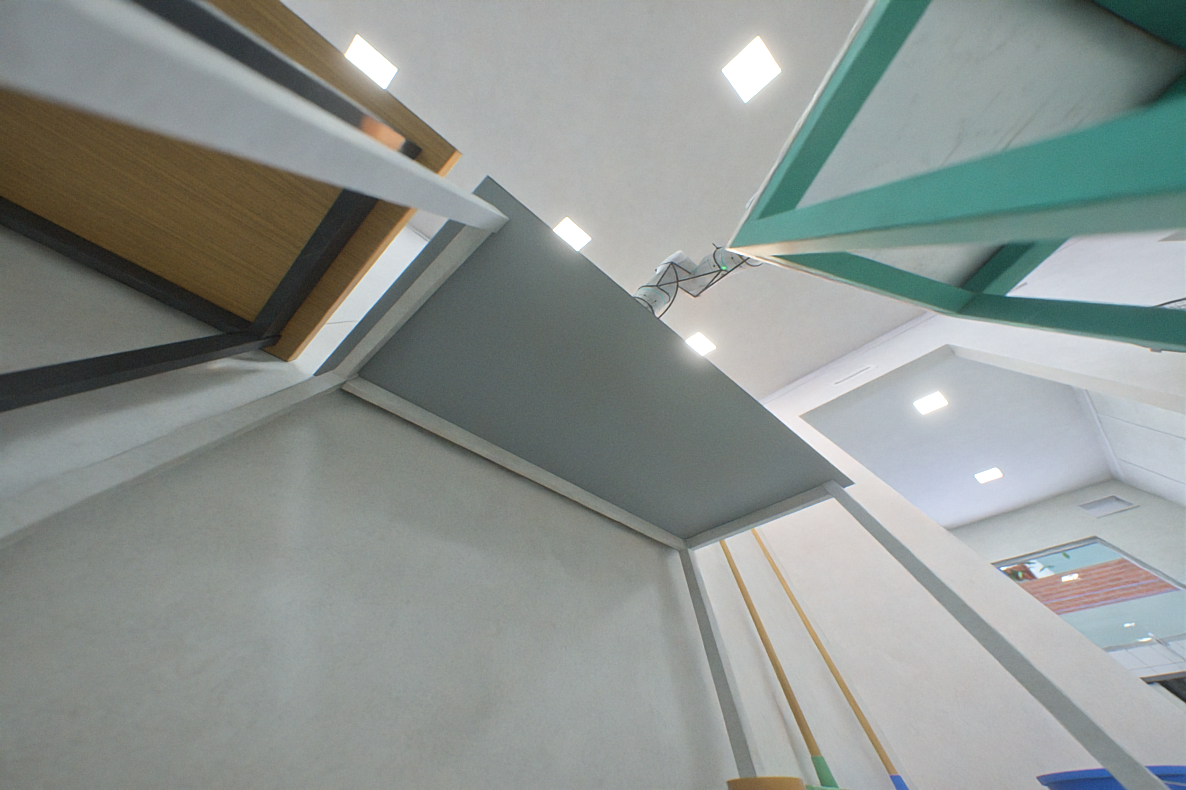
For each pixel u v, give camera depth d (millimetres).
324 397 651
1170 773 636
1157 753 770
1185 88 330
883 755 870
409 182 254
